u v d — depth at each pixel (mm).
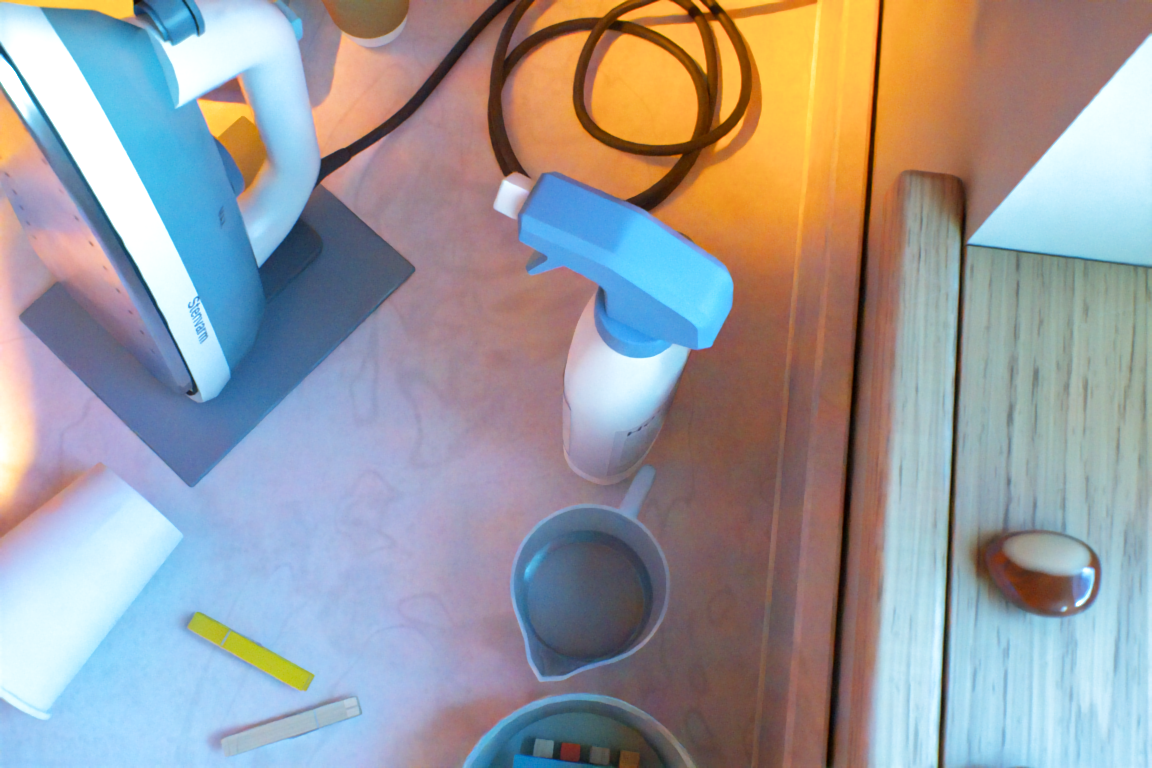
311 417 642
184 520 627
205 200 518
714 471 636
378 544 624
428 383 648
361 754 595
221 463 635
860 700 390
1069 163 363
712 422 643
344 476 634
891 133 578
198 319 553
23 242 669
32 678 542
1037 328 419
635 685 605
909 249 427
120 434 639
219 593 616
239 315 586
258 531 625
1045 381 414
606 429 502
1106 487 404
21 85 409
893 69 593
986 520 400
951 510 405
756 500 631
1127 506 402
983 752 380
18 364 650
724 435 641
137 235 486
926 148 506
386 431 641
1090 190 378
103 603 563
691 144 667
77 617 554
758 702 601
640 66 703
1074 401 412
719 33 709
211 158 516
